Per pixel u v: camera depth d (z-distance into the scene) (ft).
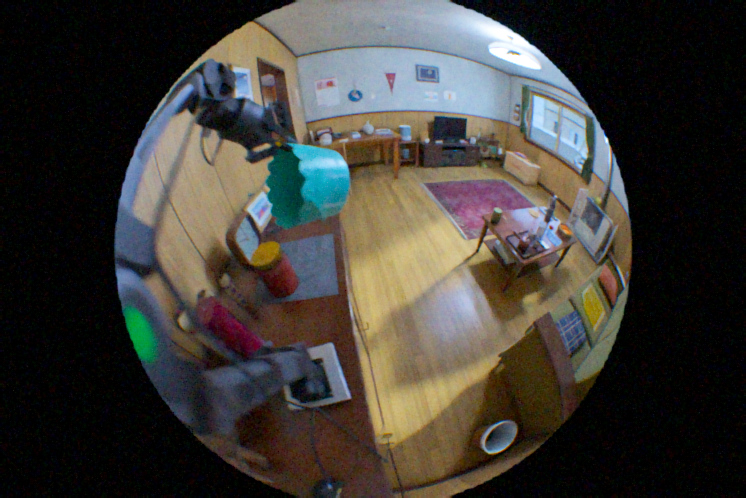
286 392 1.054
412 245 6.635
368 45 6.549
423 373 3.722
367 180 10.499
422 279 5.609
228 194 2.284
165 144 0.828
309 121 9.469
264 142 0.915
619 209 2.947
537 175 9.303
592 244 5.112
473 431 2.438
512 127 10.561
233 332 1.004
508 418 2.383
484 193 8.951
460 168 11.393
